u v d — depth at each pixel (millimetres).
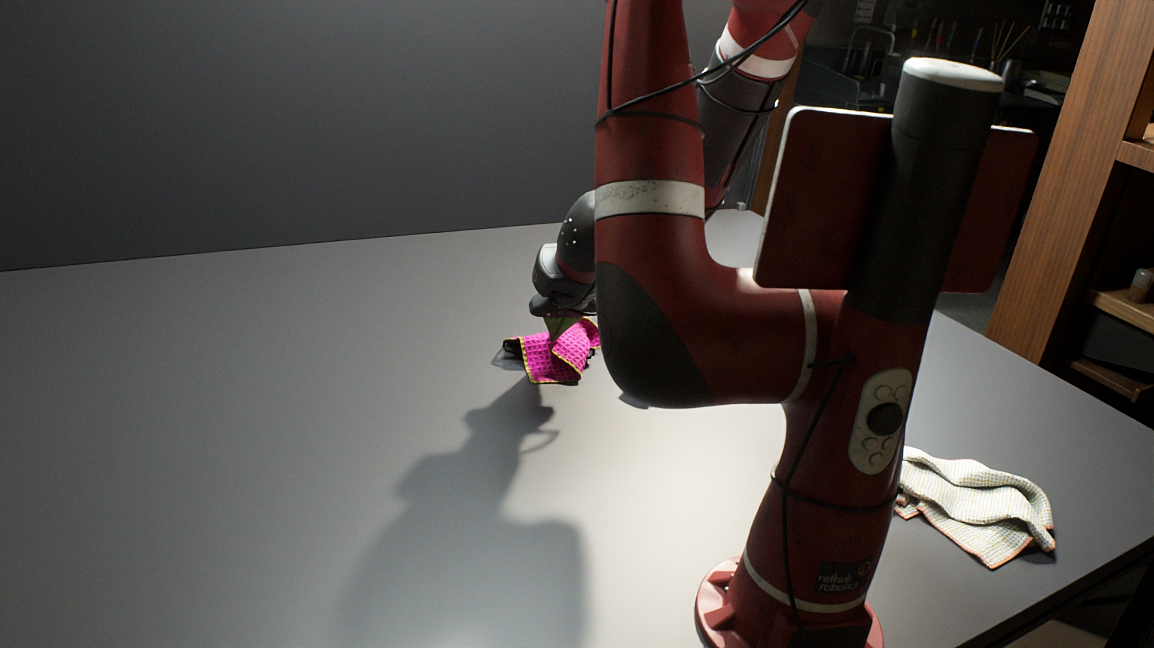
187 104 1516
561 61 1864
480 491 1113
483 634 900
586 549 1040
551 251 1238
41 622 825
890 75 5149
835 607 873
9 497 975
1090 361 2131
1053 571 1105
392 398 1280
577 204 1152
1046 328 2034
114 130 1471
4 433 1078
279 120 1613
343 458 1136
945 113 689
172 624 851
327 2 1565
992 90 682
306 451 1138
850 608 884
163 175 1546
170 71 1478
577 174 2012
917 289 752
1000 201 798
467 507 1081
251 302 1490
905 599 1027
